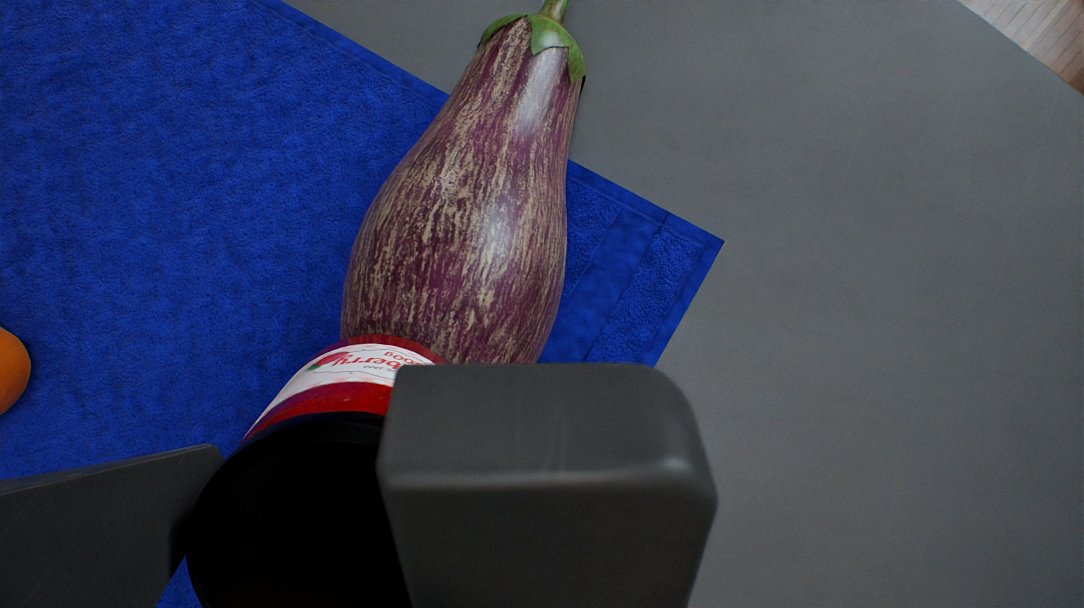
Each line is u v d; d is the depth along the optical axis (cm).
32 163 35.8
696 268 32.8
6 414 34.6
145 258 34.9
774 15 34.1
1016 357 31.7
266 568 12.8
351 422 12.7
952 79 33.2
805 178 33.2
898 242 32.6
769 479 32.0
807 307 32.6
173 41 35.9
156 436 33.9
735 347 32.7
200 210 34.9
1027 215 32.3
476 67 29.0
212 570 12.6
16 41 36.6
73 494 10.2
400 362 17.3
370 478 12.7
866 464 31.7
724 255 33.2
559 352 32.9
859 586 31.2
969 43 33.3
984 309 32.0
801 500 31.8
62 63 36.3
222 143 35.2
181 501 13.1
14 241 35.5
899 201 32.8
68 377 34.5
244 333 34.1
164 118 35.5
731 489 32.1
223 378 33.9
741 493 32.0
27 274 35.2
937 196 32.7
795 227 33.0
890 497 31.5
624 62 34.5
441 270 22.0
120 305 34.7
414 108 34.6
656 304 32.7
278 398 15.6
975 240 32.4
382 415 13.4
